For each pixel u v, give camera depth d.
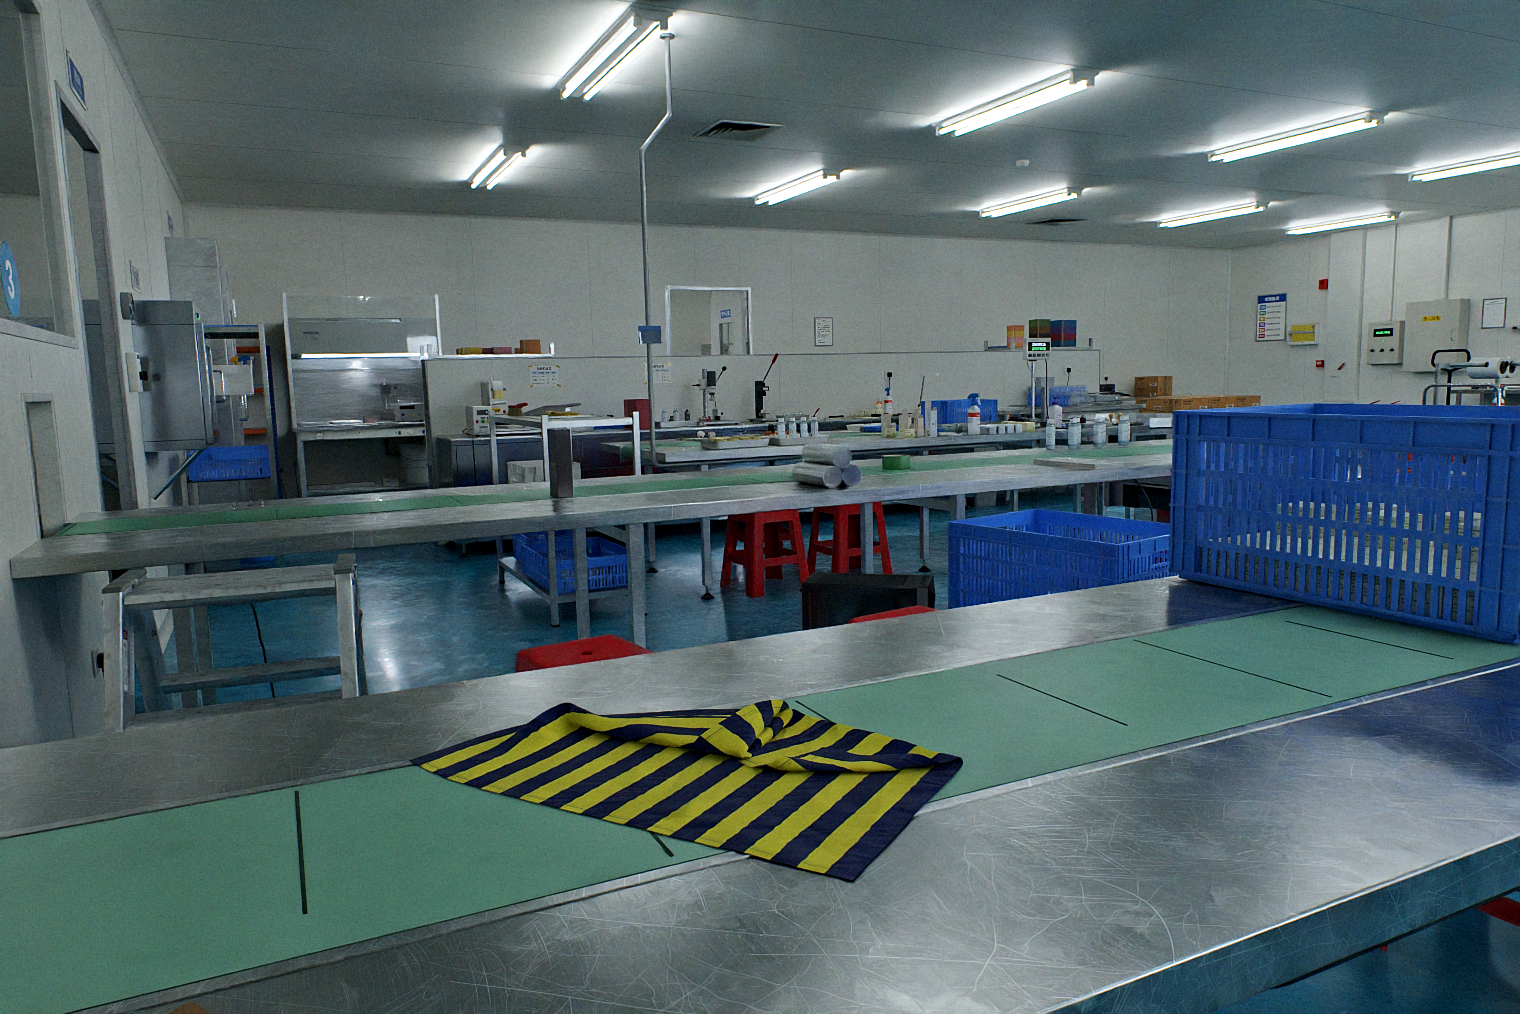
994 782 0.875
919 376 8.824
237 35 4.630
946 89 5.809
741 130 6.591
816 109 6.172
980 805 0.830
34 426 2.768
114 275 4.212
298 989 0.599
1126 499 4.426
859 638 1.365
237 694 3.769
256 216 8.857
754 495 3.056
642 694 1.146
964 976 0.595
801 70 5.378
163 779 0.930
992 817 0.807
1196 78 5.716
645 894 0.700
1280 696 1.083
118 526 2.700
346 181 7.963
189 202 8.617
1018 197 9.485
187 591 1.890
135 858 0.774
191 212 8.642
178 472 4.785
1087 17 4.680
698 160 7.526
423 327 8.888
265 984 0.605
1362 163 8.282
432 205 9.118
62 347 3.001
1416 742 0.942
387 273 9.368
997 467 3.750
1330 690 1.098
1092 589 1.632
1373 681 1.126
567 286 10.106
